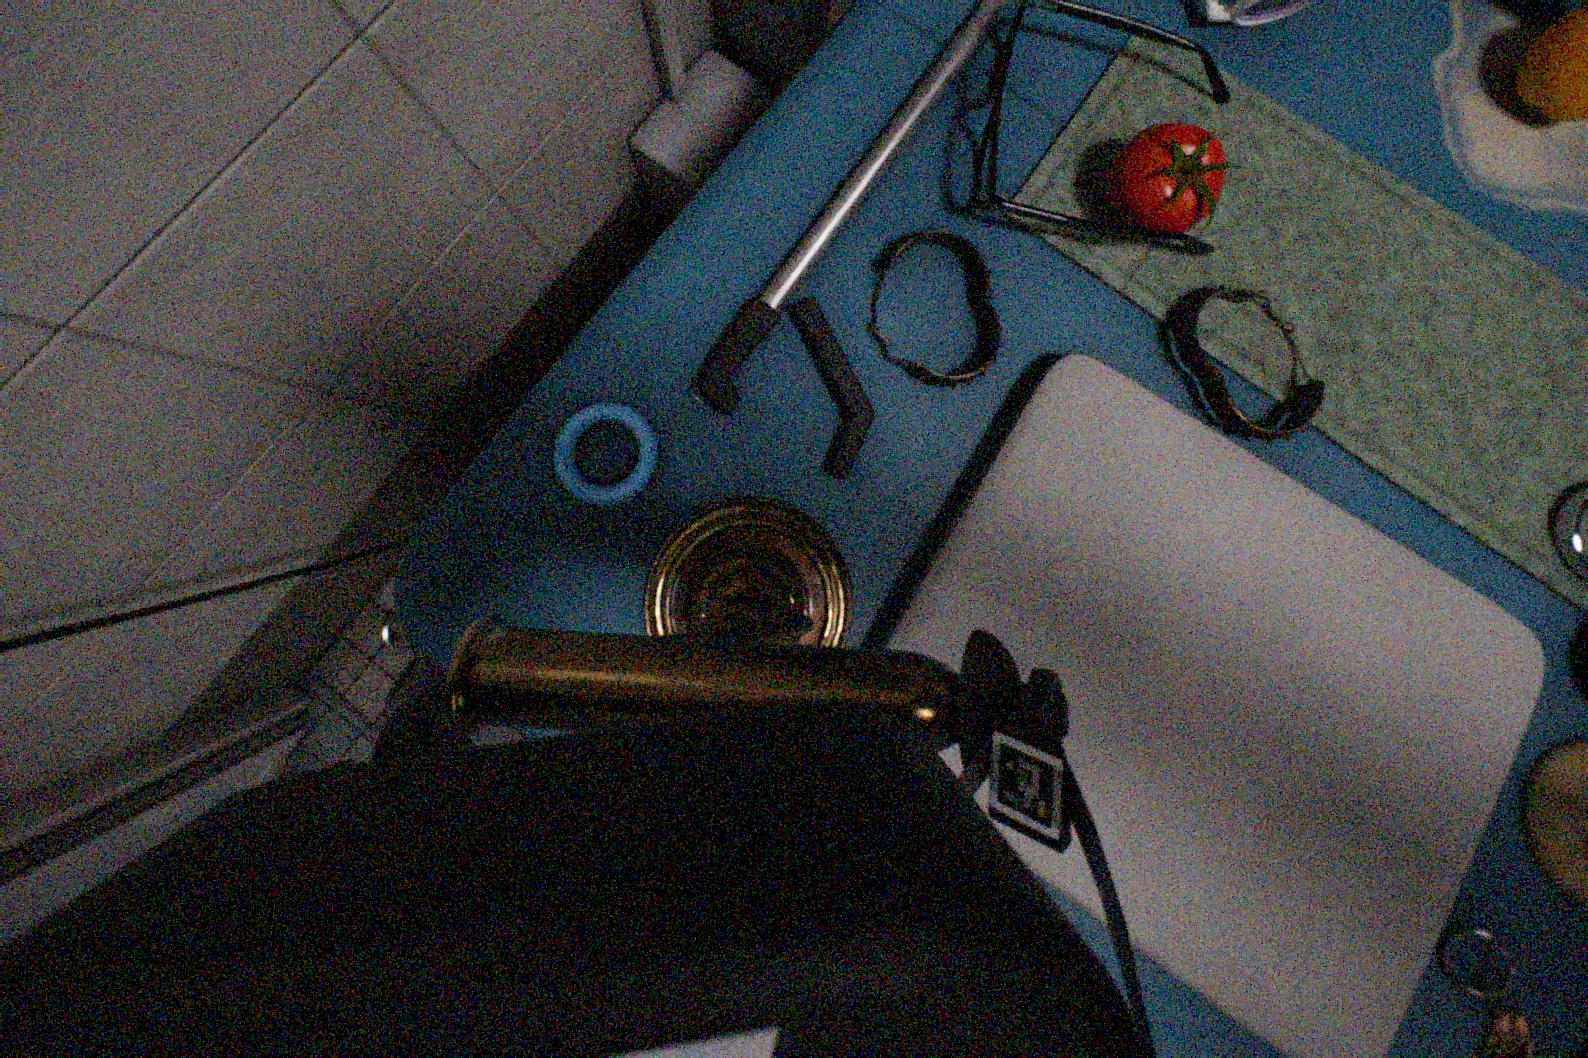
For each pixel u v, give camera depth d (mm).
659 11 581
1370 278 435
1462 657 376
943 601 371
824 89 450
